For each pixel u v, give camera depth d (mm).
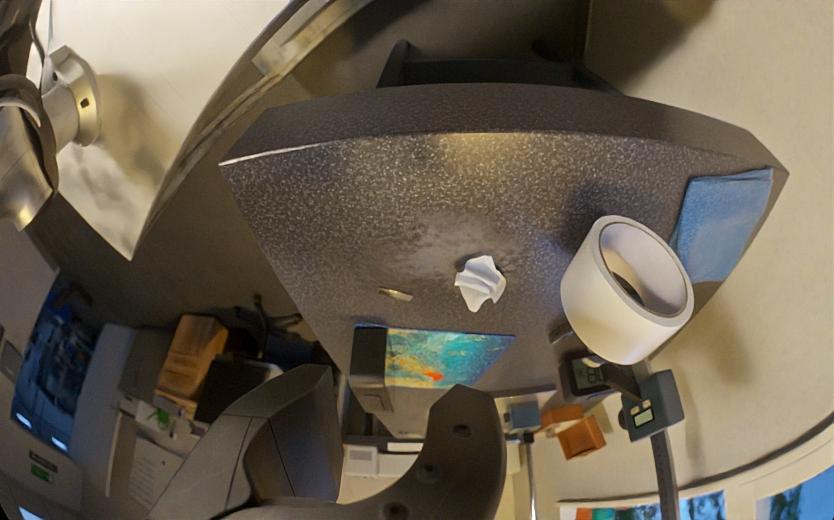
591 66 722
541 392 521
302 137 197
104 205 242
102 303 2166
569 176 203
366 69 892
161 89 165
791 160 166
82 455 1261
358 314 333
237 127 1006
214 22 139
